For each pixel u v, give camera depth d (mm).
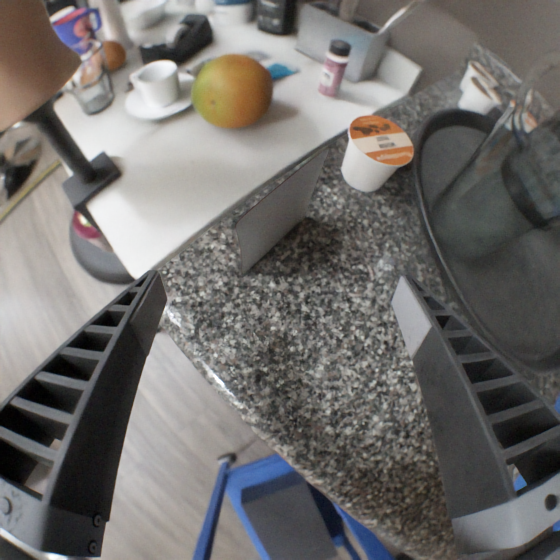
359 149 167
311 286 185
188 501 842
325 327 178
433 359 78
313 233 196
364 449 157
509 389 61
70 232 589
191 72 350
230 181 318
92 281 1055
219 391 164
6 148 1237
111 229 290
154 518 798
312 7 324
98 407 58
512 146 252
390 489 148
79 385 58
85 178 281
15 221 1097
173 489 851
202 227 300
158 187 309
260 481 712
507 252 205
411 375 173
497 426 52
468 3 201
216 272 182
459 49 278
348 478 149
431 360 79
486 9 189
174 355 1007
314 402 164
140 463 868
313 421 160
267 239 159
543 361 174
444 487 58
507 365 64
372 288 188
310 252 192
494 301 190
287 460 155
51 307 1002
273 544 567
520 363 158
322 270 189
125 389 74
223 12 413
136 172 314
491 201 221
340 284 187
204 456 907
